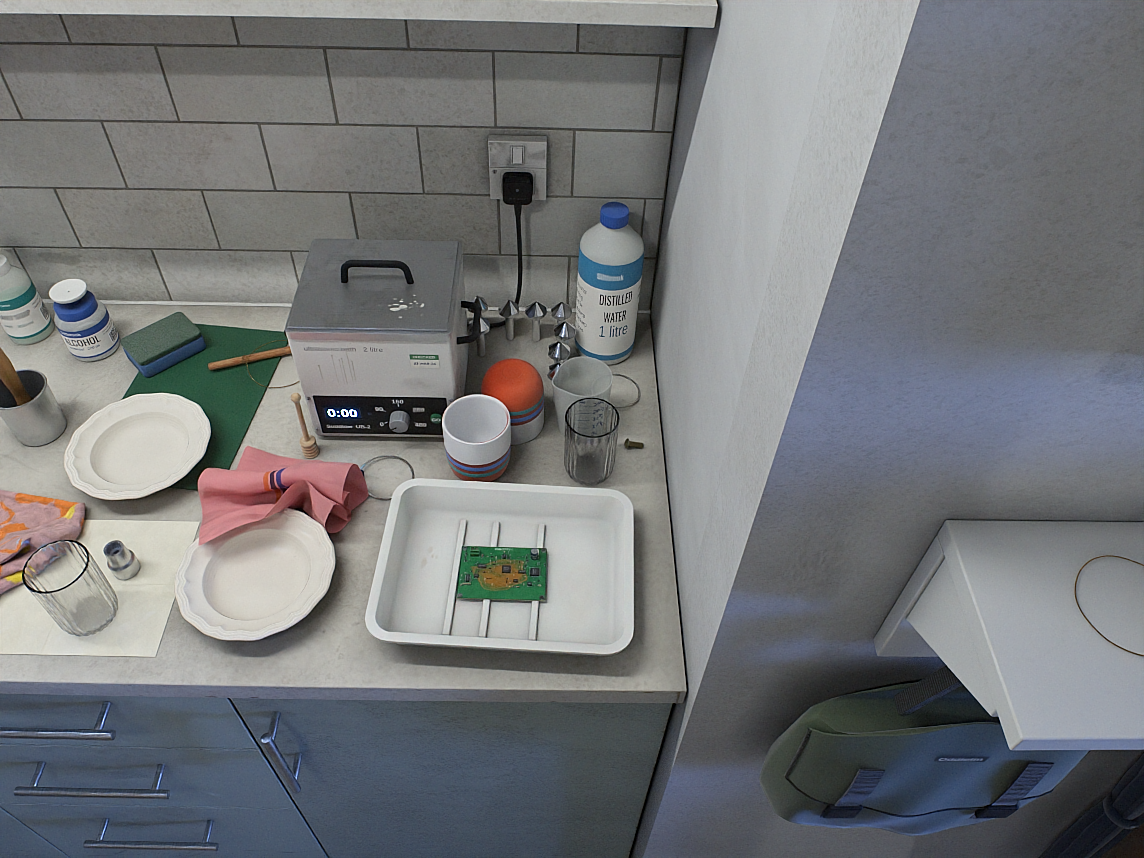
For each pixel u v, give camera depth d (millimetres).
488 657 947
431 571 1013
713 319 829
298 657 940
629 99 1074
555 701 947
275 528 1018
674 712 1030
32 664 924
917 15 374
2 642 939
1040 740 544
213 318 1296
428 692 929
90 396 1184
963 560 630
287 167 1142
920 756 789
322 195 1175
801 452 596
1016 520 658
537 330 1265
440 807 1267
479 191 1172
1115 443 590
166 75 1046
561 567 1022
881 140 420
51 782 1196
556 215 1201
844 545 682
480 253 1249
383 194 1175
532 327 1263
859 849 1295
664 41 1019
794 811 901
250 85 1057
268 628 924
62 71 1041
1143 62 389
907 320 507
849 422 573
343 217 1202
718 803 1134
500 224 1212
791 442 588
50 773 1170
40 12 800
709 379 845
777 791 898
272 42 1017
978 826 1218
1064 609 605
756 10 670
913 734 770
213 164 1138
